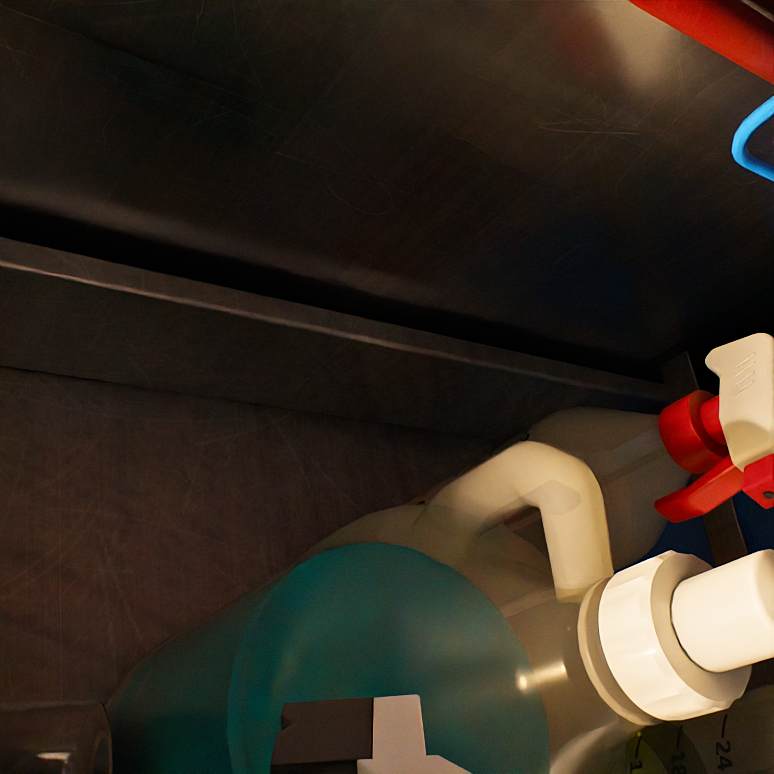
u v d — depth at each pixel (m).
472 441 0.669
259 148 0.406
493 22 0.363
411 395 0.593
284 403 0.575
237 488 0.540
